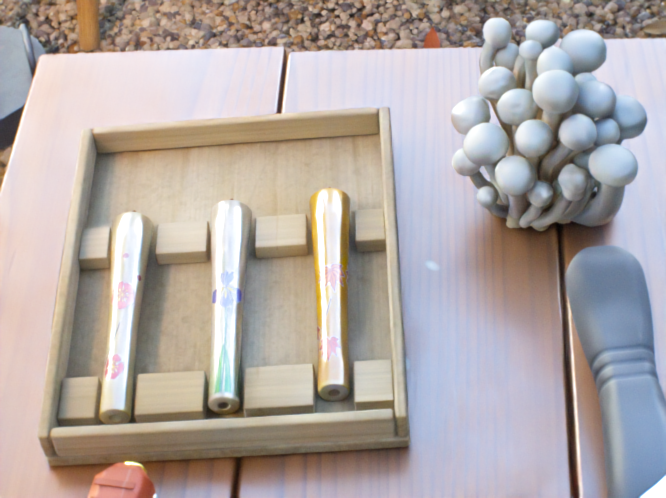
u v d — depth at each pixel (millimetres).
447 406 564
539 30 601
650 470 507
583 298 555
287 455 554
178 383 565
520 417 557
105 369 568
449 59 703
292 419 541
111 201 647
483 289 603
